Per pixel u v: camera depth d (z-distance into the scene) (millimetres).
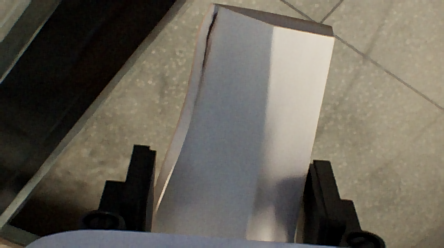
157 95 1473
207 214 241
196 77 245
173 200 252
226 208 235
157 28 312
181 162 252
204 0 1367
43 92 320
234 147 234
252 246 177
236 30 230
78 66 316
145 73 1437
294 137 230
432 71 1567
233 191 233
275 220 233
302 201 254
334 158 1664
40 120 329
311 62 228
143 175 228
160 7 306
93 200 1606
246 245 177
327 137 1623
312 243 227
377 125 1629
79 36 307
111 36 310
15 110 323
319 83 231
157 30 313
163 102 1486
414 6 1460
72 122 333
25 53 307
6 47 323
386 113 1613
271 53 222
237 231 232
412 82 1575
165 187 256
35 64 311
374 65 1529
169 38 1401
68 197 1588
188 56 1433
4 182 346
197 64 244
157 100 1481
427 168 1739
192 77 246
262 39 224
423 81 1579
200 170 244
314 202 230
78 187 1577
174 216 251
